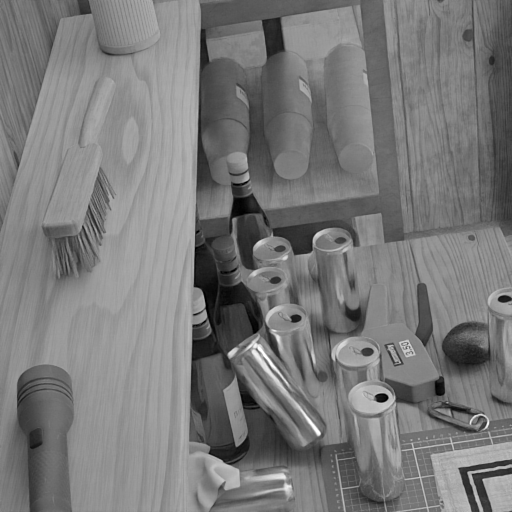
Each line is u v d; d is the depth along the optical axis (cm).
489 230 181.2
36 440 83.3
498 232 180.4
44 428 84.5
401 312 167.8
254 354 142.6
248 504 136.4
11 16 132.0
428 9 291.0
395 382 151.3
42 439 83.4
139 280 104.2
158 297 101.6
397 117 309.3
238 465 147.3
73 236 107.0
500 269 172.6
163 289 102.5
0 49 125.1
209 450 146.0
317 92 220.1
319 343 164.8
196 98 134.5
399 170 319.3
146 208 114.3
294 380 145.5
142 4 142.9
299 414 143.8
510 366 144.4
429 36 295.4
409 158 317.1
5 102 124.1
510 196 325.5
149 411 89.4
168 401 90.1
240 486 136.8
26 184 122.0
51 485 80.2
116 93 136.7
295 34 228.7
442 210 327.7
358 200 188.2
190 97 132.9
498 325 141.2
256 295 151.8
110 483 83.7
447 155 316.8
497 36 296.0
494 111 309.0
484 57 299.4
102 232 111.9
